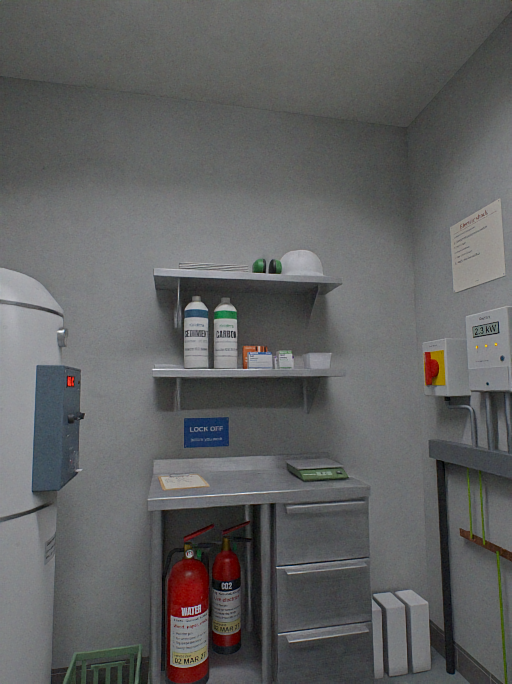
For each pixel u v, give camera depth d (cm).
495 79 165.4
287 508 149.5
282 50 175.4
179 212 198.3
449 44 173.2
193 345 174.9
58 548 174.4
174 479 169.7
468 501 178.2
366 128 222.9
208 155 203.8
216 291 197.8
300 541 152.7
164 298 193.0
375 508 203.8
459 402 184.4
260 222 205.9
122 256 191.0
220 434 191.9
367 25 163.7
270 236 206.3
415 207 219.3
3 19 159.3
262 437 196.0
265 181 208.5
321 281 183.6
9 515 120.3
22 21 160.2
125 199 193.7
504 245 160.2
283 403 199.6
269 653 148.0
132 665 170.3
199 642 147.7
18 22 160.6
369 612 155.3
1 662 116.3
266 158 209.8
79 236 188.0
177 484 160.6
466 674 178.2
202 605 149.8
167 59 179.5
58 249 185.7
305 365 202.3
